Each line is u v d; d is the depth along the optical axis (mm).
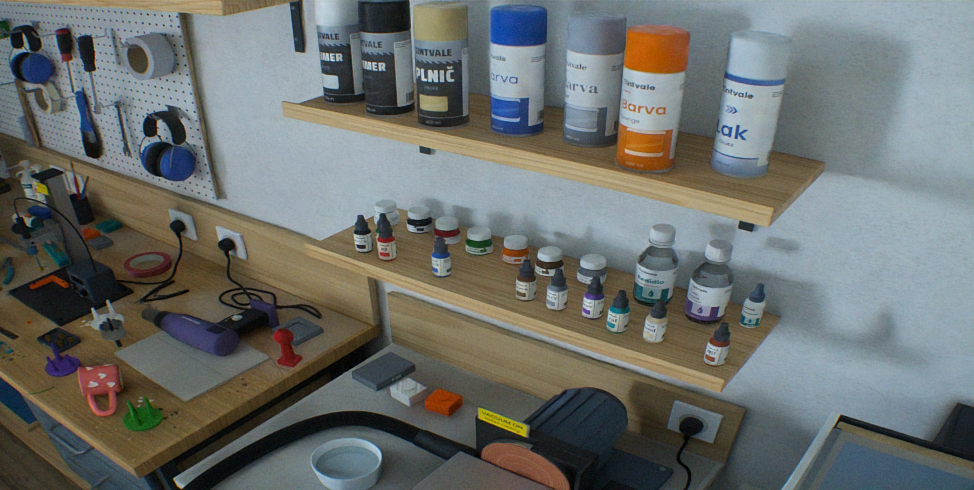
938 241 897
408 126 998
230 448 1326
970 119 796
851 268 988
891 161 880
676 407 1266
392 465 1298
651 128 847
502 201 1270
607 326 1054
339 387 1495
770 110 820
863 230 949
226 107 1541
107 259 1885
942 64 781
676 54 793
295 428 1337
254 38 1380
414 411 1432
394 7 966
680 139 988
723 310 1056
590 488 1103
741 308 1107
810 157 938
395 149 1338
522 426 1091
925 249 913
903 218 909
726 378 959
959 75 777
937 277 922
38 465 2242
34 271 1826
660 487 1244
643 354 992
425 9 915
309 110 1085
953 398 995
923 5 756
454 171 1291
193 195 1801
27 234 1625
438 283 1174
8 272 1800
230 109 1537
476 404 1451
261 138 1531
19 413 2195
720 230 1073
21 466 2231
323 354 1535
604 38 864
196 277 1806
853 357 1058
